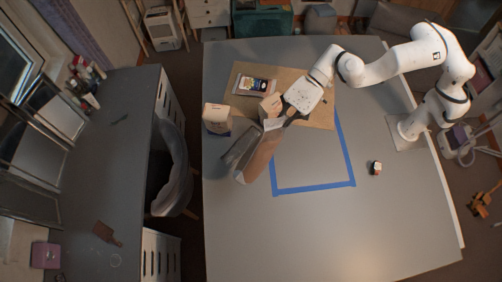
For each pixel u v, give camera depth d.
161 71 1.583
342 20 2.816
